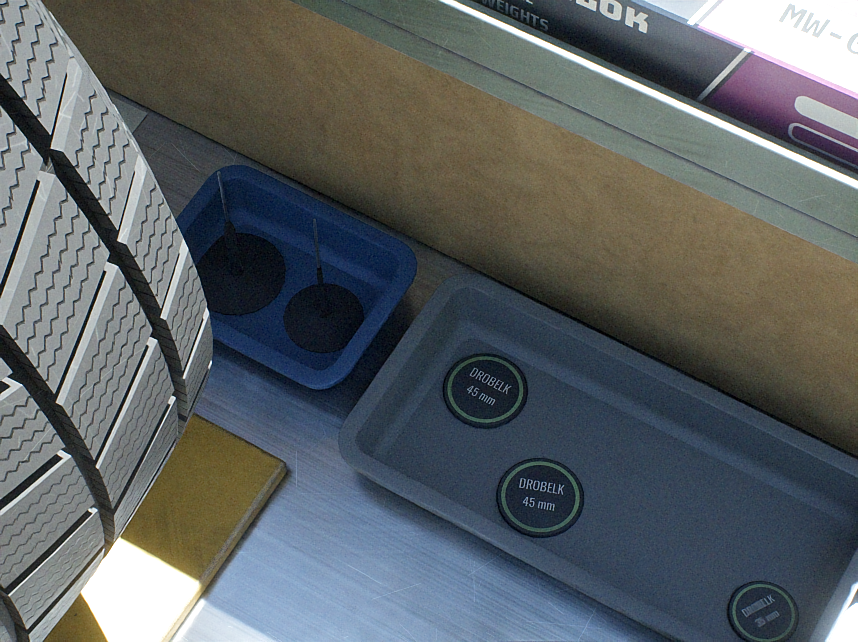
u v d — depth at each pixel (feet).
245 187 3.630
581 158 3.171
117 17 3.607
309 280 3.602
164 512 3.340
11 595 2.124
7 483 2.006
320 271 3.422
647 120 2.224
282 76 3.462
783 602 3.270
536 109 2.321
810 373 3.300
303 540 3.356
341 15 2.385
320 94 3.441
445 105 3.260
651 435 3.437
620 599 3.174
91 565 2.354
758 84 2.129
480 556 3.338
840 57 2.086
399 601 3.298
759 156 2.167
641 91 2.190
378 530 3.364
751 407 3.479
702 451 3.421
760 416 3.339
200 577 3.281
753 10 2.119
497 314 3.493
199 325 2.281
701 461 3.411
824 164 2.138
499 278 3.602
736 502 3.371
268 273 3.599
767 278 3.154
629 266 3.341
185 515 3.337
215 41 3.490
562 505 3.362
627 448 3.425
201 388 2.449
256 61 3.469
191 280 2.206
